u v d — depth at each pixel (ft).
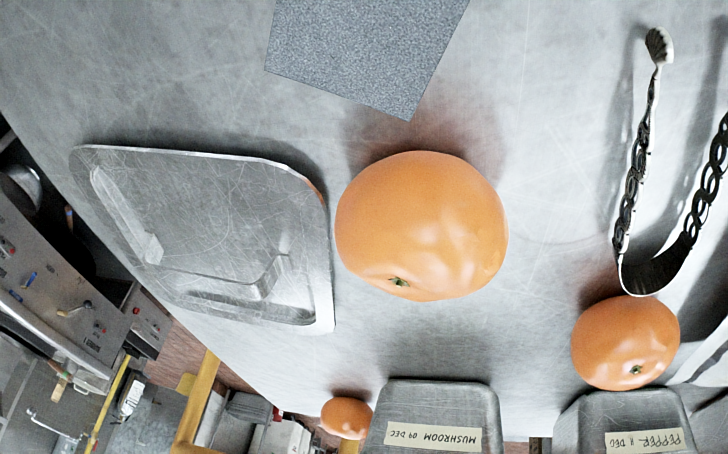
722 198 0.431
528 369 0.984
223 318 1.049
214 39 0.404
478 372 1.046
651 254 0.553
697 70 0.315
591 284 0.644
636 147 0.403
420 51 0.322
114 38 0.410
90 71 0.454
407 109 0.372
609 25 0.313
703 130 0.366
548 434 1.582
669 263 0.515
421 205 0.391
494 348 0.906
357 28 0.314
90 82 0.470
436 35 0.307
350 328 0.941
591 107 0.389
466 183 0.399
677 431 0.842
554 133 0.428
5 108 0.527
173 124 0.517
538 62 0.365
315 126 0.486
